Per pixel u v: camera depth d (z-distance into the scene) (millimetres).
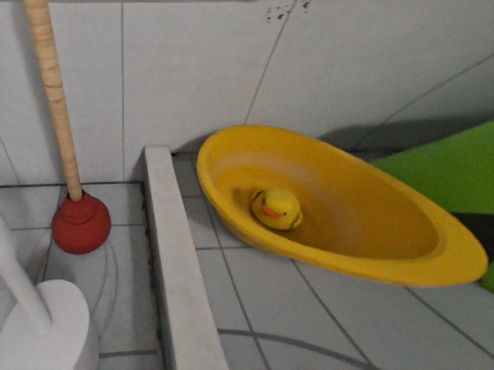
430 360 347
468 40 445
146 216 543
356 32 414
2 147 529
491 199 392
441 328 369
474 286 407
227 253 397
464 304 390
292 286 367
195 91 463
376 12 401
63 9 365
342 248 373
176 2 366
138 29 387
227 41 406
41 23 258
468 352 360
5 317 413
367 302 369
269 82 458
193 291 328
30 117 484
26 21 373
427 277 300
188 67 432
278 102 487
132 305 420
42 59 282
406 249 332
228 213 337
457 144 408
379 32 419
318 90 474
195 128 519
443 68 468
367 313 361
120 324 401
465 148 402
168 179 472
